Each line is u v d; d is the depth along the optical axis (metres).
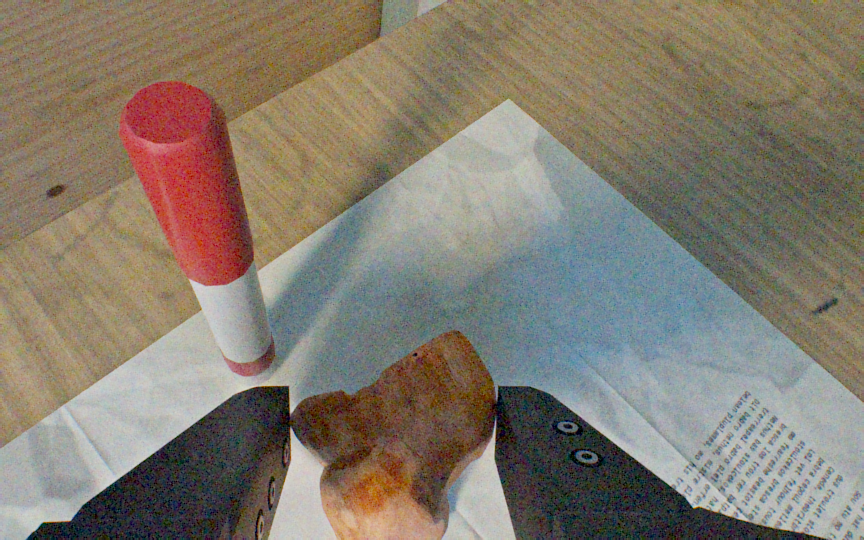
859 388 0.260
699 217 0.290
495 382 0.239
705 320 0.264
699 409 0.245
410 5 0.772
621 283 0.267
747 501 0.230
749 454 0.239
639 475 0.153
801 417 0.249
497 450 0.197
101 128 0.637
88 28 0.550
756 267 0.281
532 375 0.242
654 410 0.242
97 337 0.228
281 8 0.697
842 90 0.345
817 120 0.331
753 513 0.229
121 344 0.228
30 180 0.620
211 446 0.160
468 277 0.258
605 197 0.287
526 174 0.287
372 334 0.241
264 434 0.166
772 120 0.326
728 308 0.268
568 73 0.322
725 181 0.302
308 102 0.291
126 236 0.248
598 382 0.244
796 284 0.280
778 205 0.300
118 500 0.138
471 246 0.265
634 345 0.254
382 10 0.820
